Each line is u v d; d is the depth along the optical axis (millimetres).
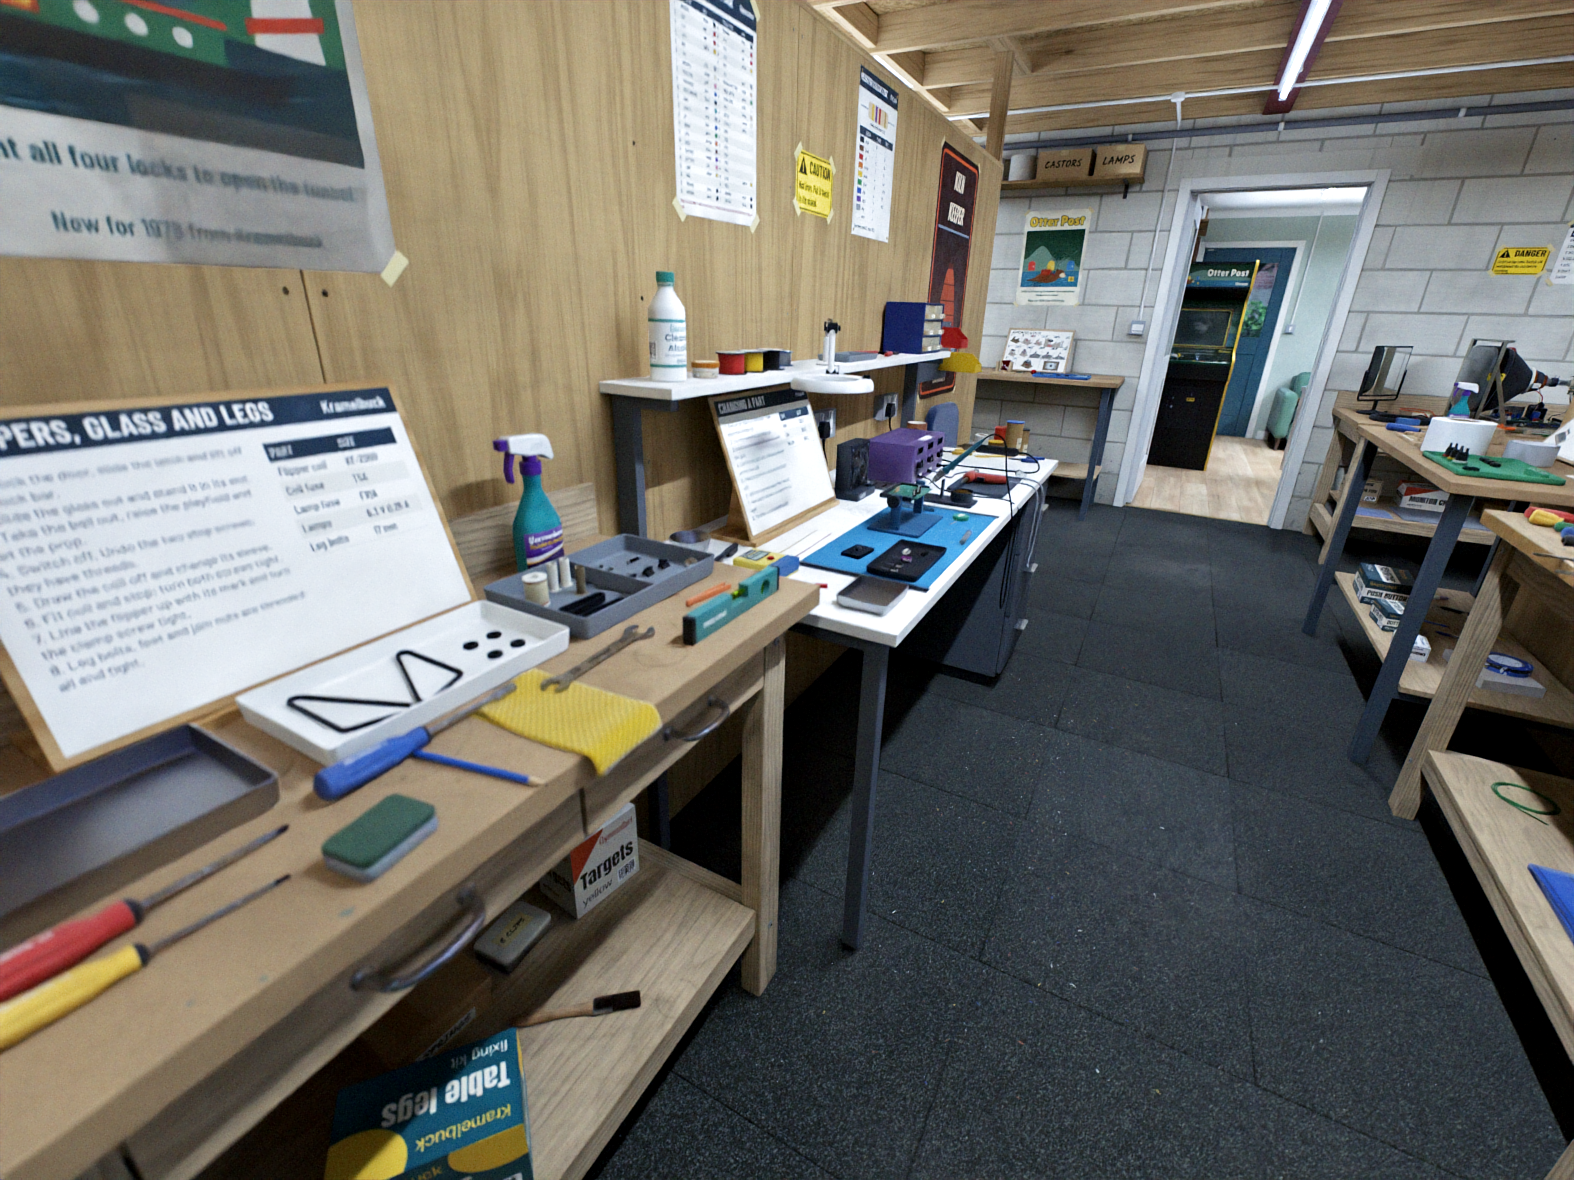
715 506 1690
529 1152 858
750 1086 1198
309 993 469
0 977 414
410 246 915
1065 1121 1160
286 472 784
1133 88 3691
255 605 743
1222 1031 1315
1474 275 3733
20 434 612
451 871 556
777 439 1649
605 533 1362
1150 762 2106
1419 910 1601
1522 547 1490
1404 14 2751
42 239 624
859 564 1424
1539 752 2215
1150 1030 1313
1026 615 3108
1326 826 1860
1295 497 4435
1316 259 7241
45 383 645
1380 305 3953
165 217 695
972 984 1393
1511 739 2280
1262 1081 1231
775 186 1640
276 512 771
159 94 673
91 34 626
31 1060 394
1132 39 3179
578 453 1255
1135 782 2013
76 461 640
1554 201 3513
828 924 1518
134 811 578
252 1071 485
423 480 919
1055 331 4769
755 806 1187
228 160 729
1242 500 5219
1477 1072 1257
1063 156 4282
